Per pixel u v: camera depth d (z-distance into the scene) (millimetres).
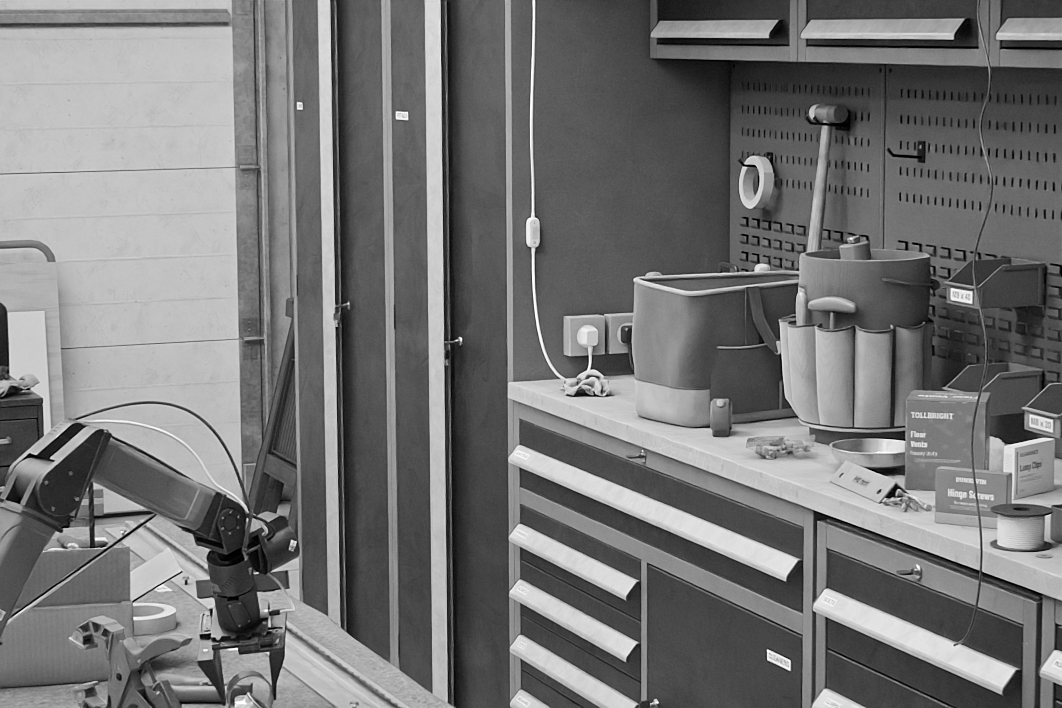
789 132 5221
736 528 4399
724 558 4450
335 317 6375
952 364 4676
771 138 5298
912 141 4765
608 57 5345
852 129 4975
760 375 4768
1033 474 4032
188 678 3427
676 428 4724
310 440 6767
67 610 3471
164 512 3149
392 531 6161
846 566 4037
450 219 5657
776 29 4841
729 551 4367
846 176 5009
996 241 4514
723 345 4712
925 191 4731
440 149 5608
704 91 5442
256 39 8716
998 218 4503
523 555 5355
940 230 4689
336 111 6377
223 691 3285
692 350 4687
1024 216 4425
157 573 3561
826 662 4122
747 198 5312
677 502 4620
